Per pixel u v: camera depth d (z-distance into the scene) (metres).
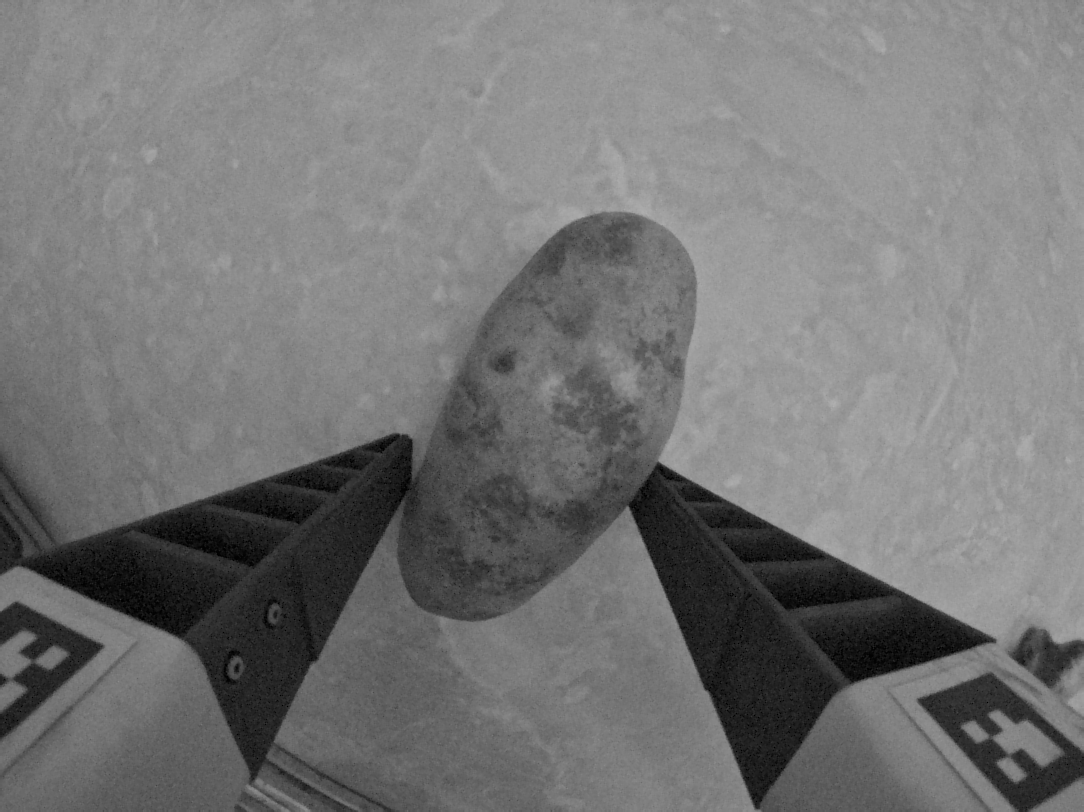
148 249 0.106
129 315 0.109
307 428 0.113
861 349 0.109
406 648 0.123
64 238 0.104
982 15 0.089
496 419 0.078
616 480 0.083
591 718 0.126
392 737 0.129
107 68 0.095
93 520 0.120
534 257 0.086
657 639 0.122
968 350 0.108
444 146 0.103
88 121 0.098
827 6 0.093
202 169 0.102
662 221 0.105
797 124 0.100
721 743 0.129
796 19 0.095
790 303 0.108
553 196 0.105
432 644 0.122
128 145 0.100
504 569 0.083
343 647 0.123
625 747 0.129
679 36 0.097
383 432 0.113
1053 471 0.115
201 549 0.050
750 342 0.109
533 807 0.135
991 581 0.121
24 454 0.117
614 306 0.077
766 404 0.111
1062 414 0.111
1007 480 0.115
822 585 0.056
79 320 0.109
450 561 0.083
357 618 0.122
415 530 0.086
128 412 0.113
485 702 0.126
